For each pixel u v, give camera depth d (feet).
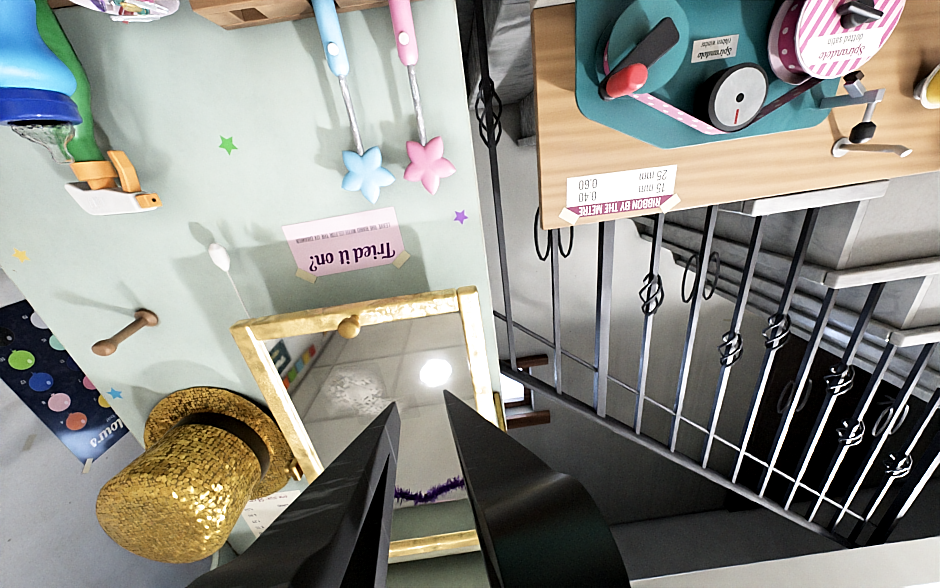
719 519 7.908
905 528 7.235
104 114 1.225
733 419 6.814
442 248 1.514
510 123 4.288
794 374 6.240
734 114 1.041
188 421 1.710
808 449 2.742
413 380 1.455
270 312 1.597
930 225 1.860
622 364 6.047
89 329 1.580
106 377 1.696
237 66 1.188
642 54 0.888
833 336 3.077
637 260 5.200
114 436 3.734
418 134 1.313
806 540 7.286
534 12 1.221
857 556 3.086
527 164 4.510
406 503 1.799
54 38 1.005
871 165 1.528
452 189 1.408
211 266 1.486
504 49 1.917
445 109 1.282
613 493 7.598
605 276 1.944
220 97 1.224
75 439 3.381
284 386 1.429
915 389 2.973
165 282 1.505
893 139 1.485
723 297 5.086
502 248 1.852
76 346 1.613
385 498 0.297
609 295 1.998
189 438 1.605
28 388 3.088
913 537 7.070
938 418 7.169
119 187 1.208
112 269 1.466
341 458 0.282
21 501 2.939
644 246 5.108
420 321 1.334
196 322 1.597
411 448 1.628
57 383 3.303
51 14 1.006
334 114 1.267
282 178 1.351
